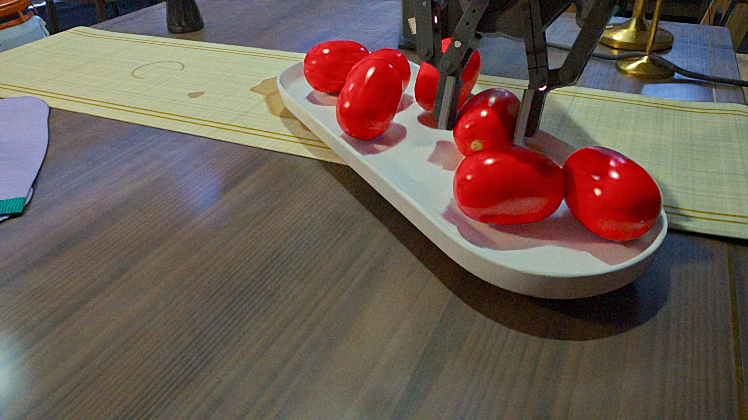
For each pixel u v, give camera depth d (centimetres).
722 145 45.7
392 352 28.6
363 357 28.4
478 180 32.1
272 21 84.4
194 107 56.6
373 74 42.9
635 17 69.1
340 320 30.6
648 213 30.2
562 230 34.1
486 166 32.1
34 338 30.1
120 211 40.7
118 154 48.5
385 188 37.0
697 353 27.8
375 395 26.4
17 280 34.3
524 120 37.7
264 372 27.7
